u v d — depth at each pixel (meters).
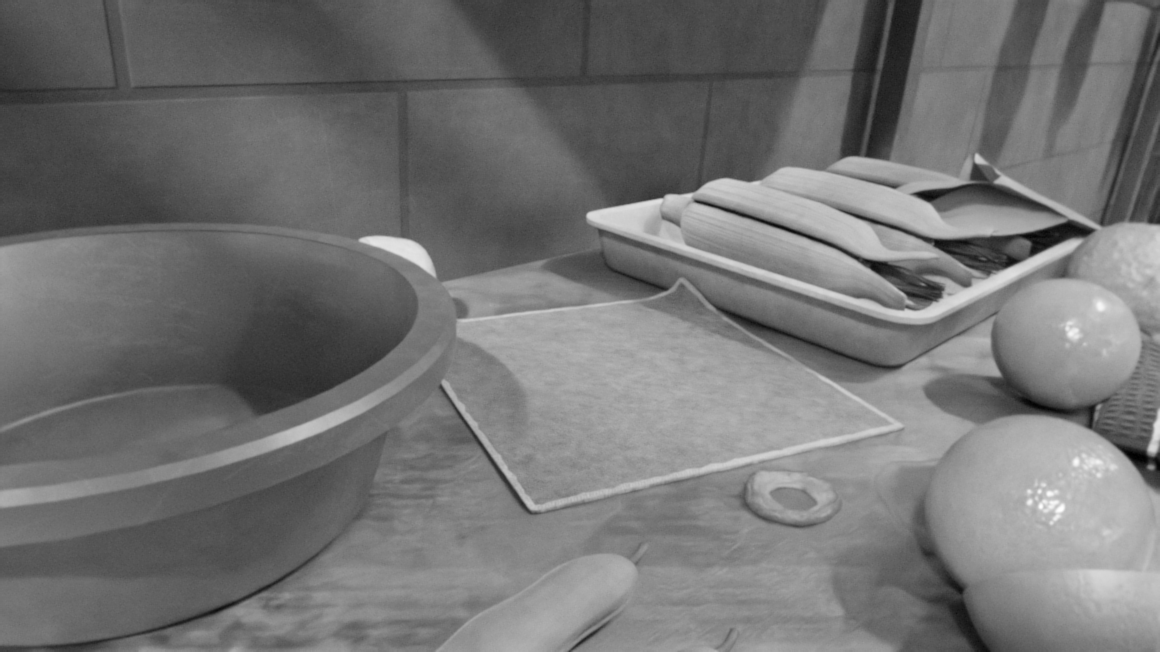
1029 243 0.703
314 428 0.251
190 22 0.519
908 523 0.369
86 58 0.486
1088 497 0.279
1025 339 0.464
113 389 0.426
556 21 0.726
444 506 0.360
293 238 0.432
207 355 0.441
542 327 0.556
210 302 0.438
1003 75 1.495
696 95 0.895
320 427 0.253
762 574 0.330
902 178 0.767
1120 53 1.969
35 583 0.248
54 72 0.477
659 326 0.571
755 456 0.412
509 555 0.331
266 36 0.555
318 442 0.253
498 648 0.258
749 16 0.917
